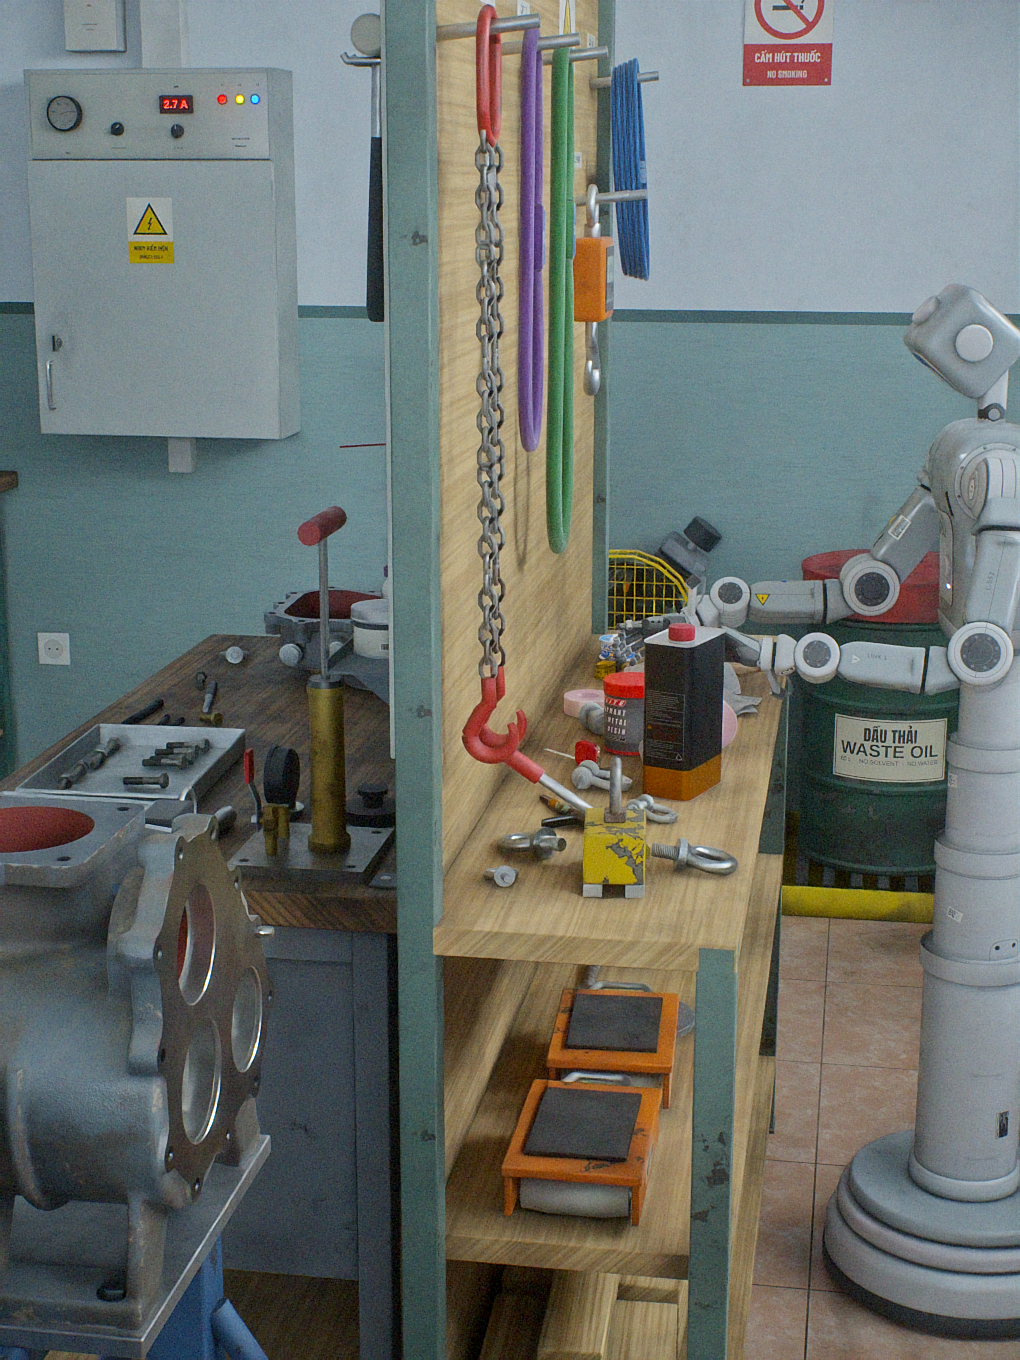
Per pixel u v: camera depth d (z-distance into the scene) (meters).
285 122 4.799
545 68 2.640
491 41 1.994
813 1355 2.841
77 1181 1.436
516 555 2.574
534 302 2.330
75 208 4.811
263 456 5.074
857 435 4.820
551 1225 2.188
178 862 1.416
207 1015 1.496
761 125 4.689
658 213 4.775
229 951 1.543
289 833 2.310
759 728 2.779
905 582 4.381
